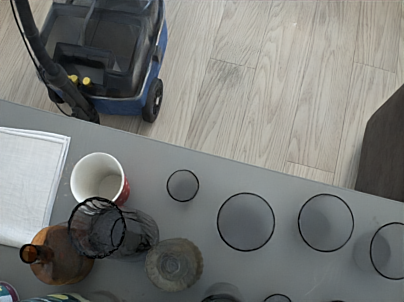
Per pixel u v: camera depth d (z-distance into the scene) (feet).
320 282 1.911
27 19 2.778
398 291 1.870
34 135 2.181
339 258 1.937
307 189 2.042
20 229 2.039
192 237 2.007
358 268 1.917
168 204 2.056
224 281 1.940
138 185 2.091
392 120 3.501
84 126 2.199
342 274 1.915
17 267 2.003
